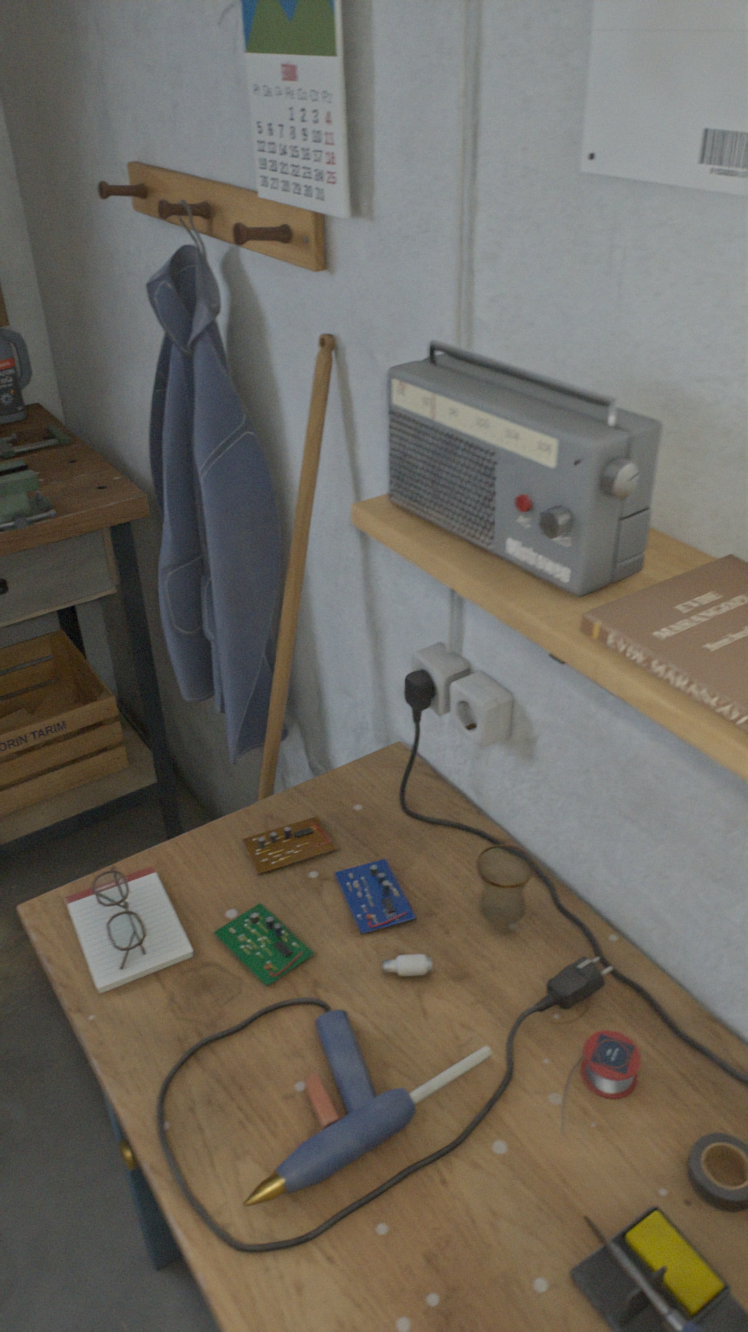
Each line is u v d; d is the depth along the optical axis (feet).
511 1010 3.397
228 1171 2.951
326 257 3.918
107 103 5.177
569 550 2.490
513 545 2.652
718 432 2.616
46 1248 5.204
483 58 2.889
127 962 3.569
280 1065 3.242
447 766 4.412
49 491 6.174
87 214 5.936
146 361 5.902
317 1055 3.269
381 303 3.708
